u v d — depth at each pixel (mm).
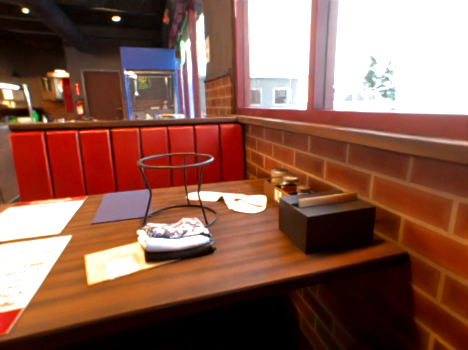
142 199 996
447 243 545
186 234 662
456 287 538
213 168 1630
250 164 1626
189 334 1360
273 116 1342
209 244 676
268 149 1351
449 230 538
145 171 1522
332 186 885
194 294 498
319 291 1020
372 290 755
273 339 1325
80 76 7716
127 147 1479
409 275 636
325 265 579
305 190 830
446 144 492
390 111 720
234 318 1418
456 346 552
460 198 513
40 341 426
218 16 2038
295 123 1005
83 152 1422
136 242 692
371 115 745
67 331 434
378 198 704
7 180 2969
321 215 609
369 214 651
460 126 534
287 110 1200
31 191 1376
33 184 1374
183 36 4166
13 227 787
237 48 1773
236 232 737
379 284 728
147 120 1512
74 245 682
